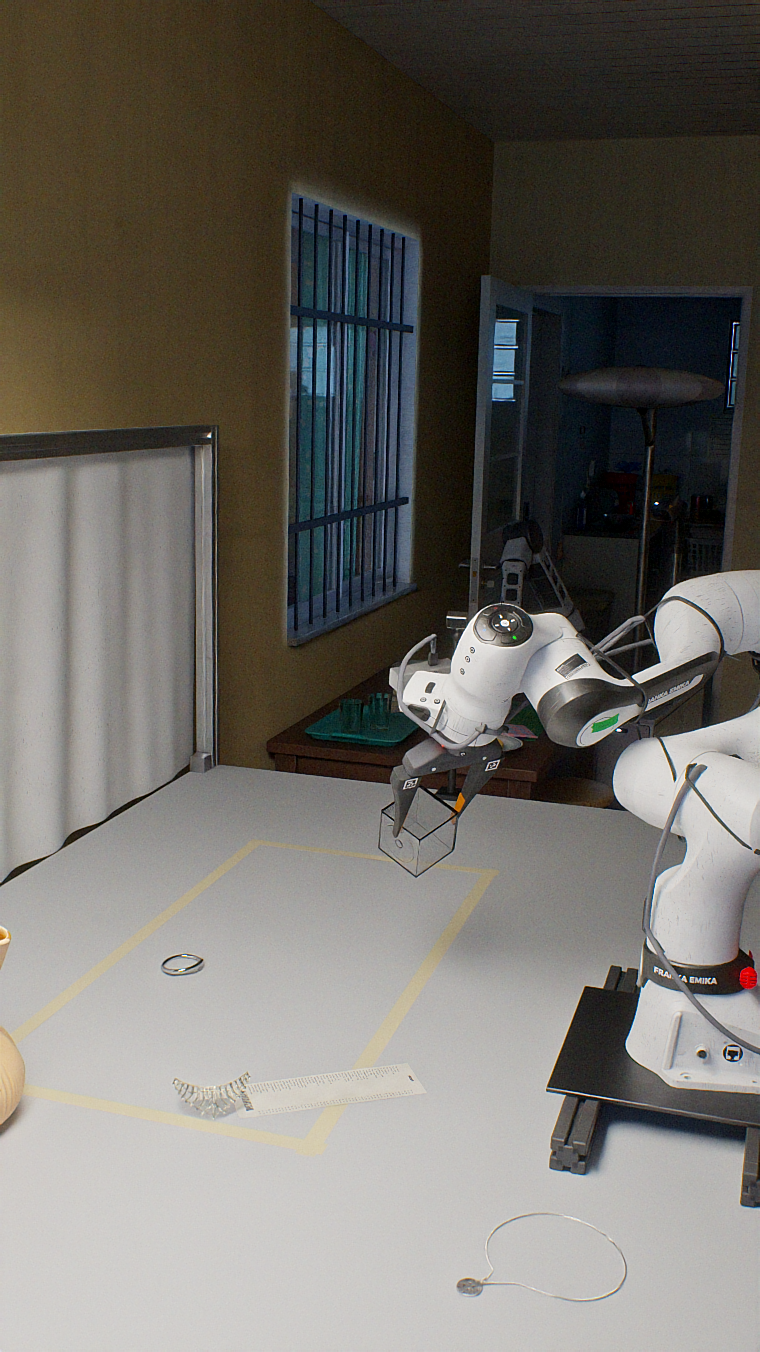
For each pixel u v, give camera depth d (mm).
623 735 4565
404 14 3625
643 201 5365
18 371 2398
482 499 4892
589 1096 1556
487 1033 1798
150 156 2783
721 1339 1220
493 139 5425
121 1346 1194
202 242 3049
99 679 2573
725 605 1708
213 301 3131
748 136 5195
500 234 5568
